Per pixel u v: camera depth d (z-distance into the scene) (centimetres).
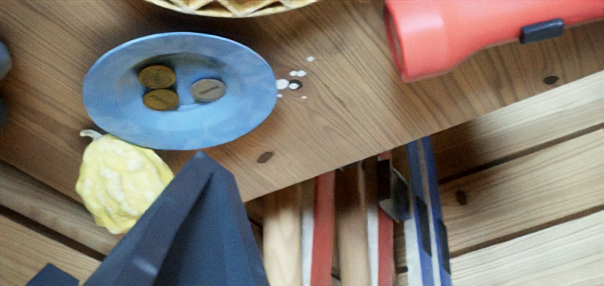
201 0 38.9
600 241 114.5
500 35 40.7
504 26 40.4
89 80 43.4
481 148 131.9
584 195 119.0
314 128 53.4
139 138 49.2
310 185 84.0
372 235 98.4
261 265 14.7
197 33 41.2
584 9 40.4
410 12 39.6
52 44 42.9
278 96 49.6
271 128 52.8
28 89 46.1
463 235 126.3
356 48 46.3
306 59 46.7
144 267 11.2
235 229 15.1
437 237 113.9
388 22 44.0
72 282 20.2
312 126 53.2
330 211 85.4
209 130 49.6
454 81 50.4
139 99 47.1
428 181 118.7
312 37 45.0
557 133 126.1
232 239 15.0
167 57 44.2
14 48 42.7
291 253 71.9
